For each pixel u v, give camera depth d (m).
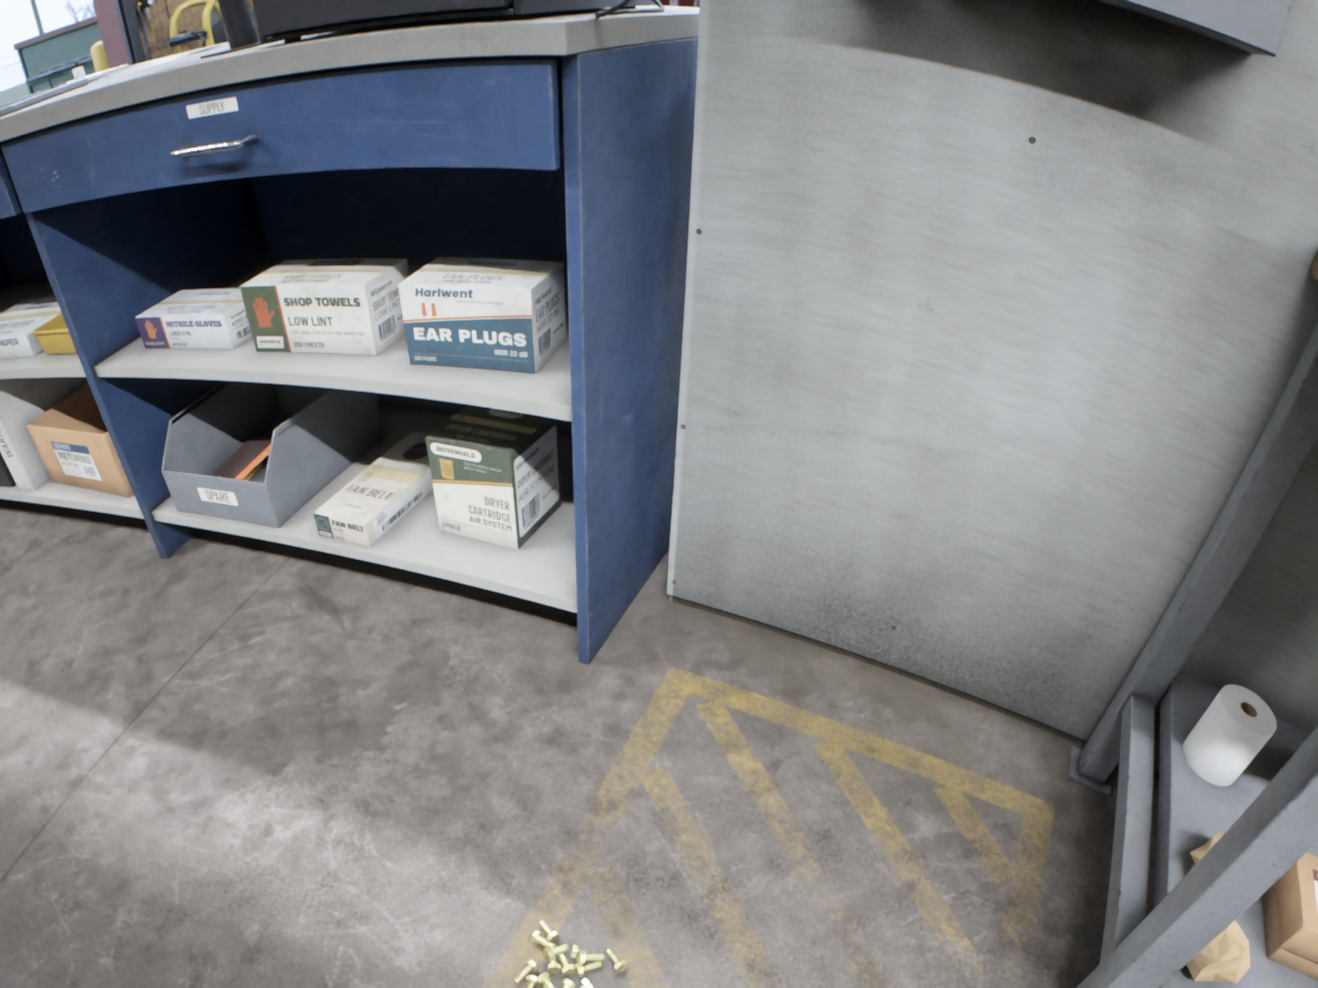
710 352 1.042
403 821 1.238
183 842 1.230
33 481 1.586
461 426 1.251
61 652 1.472
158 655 1.444
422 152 0.722
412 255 1.322
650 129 0.780
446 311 0.994
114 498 1.542
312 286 1.024
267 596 1.512
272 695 1.376
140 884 1.194
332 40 0.608
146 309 1.232
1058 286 0.759
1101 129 0.581
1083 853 1.201
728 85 0.709
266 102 0.698
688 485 1.253
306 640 1.442
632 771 1.276
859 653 1.385
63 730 1.362
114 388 1.266
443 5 0.561
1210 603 0.922
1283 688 1.020
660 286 1.015
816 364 0.994
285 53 0.629
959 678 1.328
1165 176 0.588
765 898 1.166
